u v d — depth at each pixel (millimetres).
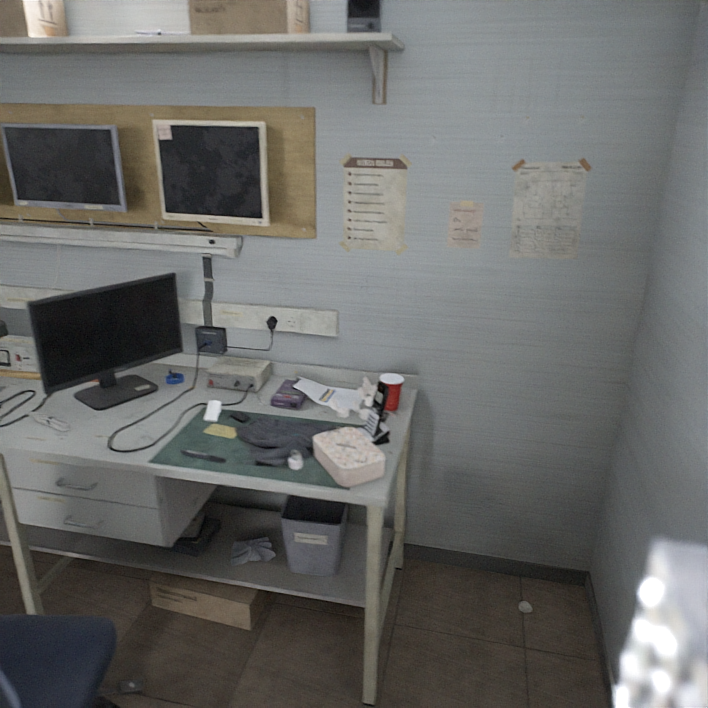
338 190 1998
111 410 1970
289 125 1940
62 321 1834
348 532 2300
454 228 1958
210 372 2110
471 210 1927
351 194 1992
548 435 2147
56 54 2041
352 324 2157
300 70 1891
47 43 1791
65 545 2214
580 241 1892
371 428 1778
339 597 1989
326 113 1920
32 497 1835
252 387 2093
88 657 1463
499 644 2065
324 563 2049
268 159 1994
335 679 1929
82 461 1705
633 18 1659
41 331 1793
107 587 2291
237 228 2103
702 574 610
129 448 1746
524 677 1945
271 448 1746
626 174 1798
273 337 2244
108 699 1798
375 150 1928
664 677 617
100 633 1530
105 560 2154
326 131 1940
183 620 2146
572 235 1888
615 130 1763
